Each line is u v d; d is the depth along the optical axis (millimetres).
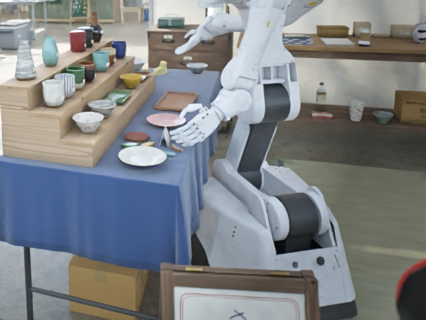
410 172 2958
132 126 1927
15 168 1607
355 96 3822
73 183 1534
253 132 1945
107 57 2113
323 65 3871
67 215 1563
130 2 10139
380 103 3763
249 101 1640
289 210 1728
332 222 1765
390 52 3069
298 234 1731
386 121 3247
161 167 1538
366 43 3163
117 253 1489
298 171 3033
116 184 1477
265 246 1715
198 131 1640
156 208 1440
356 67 3791
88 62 1983
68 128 1639
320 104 3568
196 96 2249
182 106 2140
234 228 1818
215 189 2047
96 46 2294
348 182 2859
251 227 1763
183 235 1401
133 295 1790
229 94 1659
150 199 1445
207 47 3657
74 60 1988
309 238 1772
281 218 1710
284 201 1756
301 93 3975
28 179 1592
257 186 2086
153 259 1466
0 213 1658
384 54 3113
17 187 1606
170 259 1443
